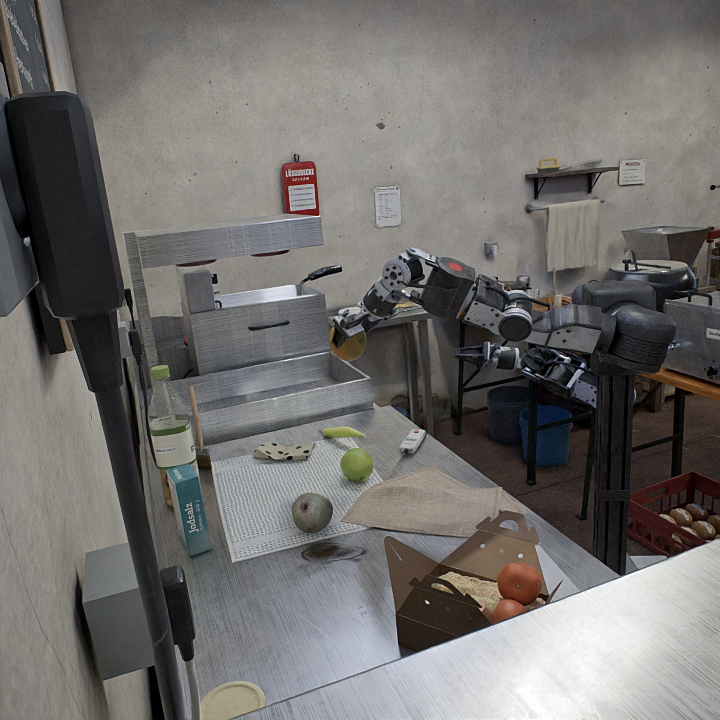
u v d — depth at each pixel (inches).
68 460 20.98
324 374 79.72
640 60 147.64
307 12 118.45
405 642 32.58
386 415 64.75
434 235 139.24
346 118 125.98
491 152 139.20
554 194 147.90
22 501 13.21
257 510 47.91
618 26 143.40
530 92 139.28
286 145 123.00
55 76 52.86
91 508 24.53
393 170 132.19
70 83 83.96
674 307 78.91
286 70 119.58
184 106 114.70
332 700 12.40
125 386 81.22
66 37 99.44
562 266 147.78
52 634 13.59
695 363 77.40
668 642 13.01
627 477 51.19
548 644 13.32
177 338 110.56
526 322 42.20
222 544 43.92
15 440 13.56
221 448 60.31
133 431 79.72
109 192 113.72
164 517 48.32
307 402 65.64
